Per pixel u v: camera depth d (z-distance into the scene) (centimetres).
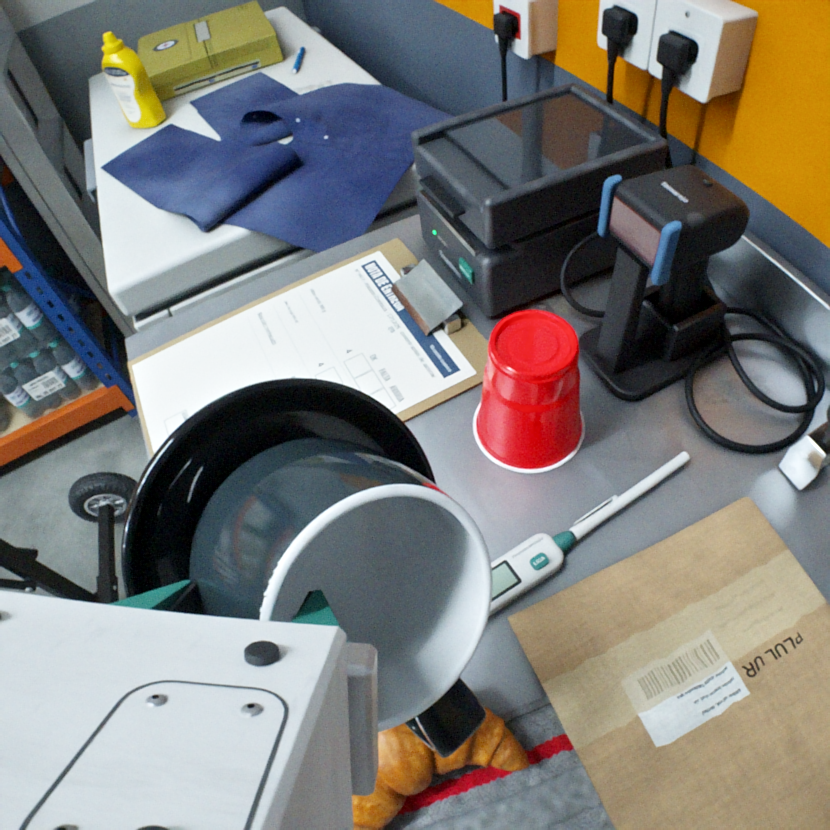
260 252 82.8
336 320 58.8
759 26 39.7
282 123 91.6
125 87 96.3
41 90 129.6
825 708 33.8
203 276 81.1
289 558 14.5
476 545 18.0
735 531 41.8
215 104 104.5
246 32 111.2
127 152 98.3
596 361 51.4
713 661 36.4
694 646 37.1
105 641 9.5
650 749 33.8
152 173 91.7
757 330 53.0
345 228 81.1
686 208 36.8
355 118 92.5
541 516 44.9
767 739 33.0
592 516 43.2
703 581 40.0
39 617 10.0
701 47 41.3
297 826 6.8
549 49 64.4
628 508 44.5
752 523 42.0
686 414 48.6
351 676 11.5
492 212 46.3
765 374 50.1
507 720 36.4
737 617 38.1
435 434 50.3
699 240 37.7
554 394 40.9
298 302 61.0
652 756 33.5
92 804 5.8
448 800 33.9
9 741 6.7
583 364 52.8
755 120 44.9
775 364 50.6
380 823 30.7
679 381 50.6
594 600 40.0
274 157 82.5
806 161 42.2
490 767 34.8
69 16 125.1
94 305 185.1
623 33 46.7
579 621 39.4
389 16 103.3
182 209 80.6
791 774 31.6
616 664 37.2
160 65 106.7
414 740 31.9
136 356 59.9
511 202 46.3
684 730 33.9
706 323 48.4
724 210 37.0
